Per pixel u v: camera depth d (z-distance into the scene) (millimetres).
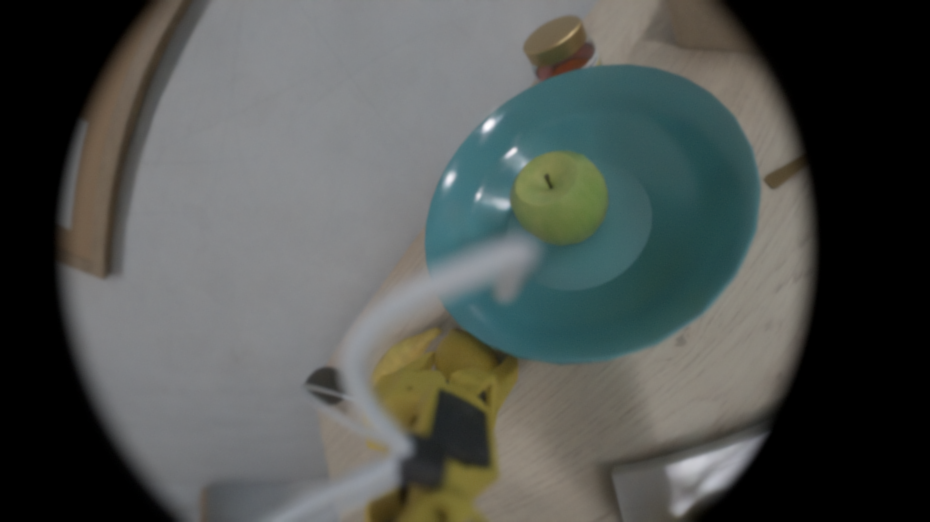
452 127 319
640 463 96
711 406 86
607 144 179
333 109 244
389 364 249
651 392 113
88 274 171
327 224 314
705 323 105
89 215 145
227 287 287
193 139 188
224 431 436
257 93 199
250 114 206
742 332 87
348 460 279
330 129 254
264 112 212
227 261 271
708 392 90
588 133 190
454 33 248
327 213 307
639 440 106
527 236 221
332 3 181
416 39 237
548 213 147
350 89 240
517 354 124
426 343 246
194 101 171
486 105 321
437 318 269
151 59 120
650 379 117
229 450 486
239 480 617
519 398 173
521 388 175
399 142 300
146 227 198
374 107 262
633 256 149
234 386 380
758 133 99
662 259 123
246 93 193
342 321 418
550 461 135
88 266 158
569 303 162
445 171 244
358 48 218
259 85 196
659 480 80
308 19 181
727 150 83
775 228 85
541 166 161
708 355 98
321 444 672
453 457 62
